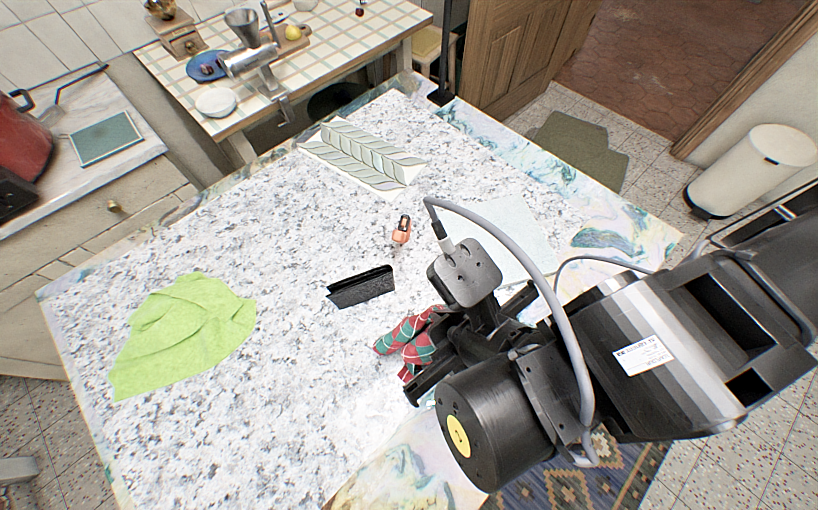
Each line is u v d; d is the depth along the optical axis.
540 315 0.599
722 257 0.165
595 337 0.152
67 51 1.035
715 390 0.124
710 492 1.100
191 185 1.064
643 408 0.139
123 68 1.159
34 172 0.807
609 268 0.642
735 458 1.145
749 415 1.209
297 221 0.713
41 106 0.992
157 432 0.520
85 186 0.841
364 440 0.508
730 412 0.121
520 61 1.666
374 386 0.546
